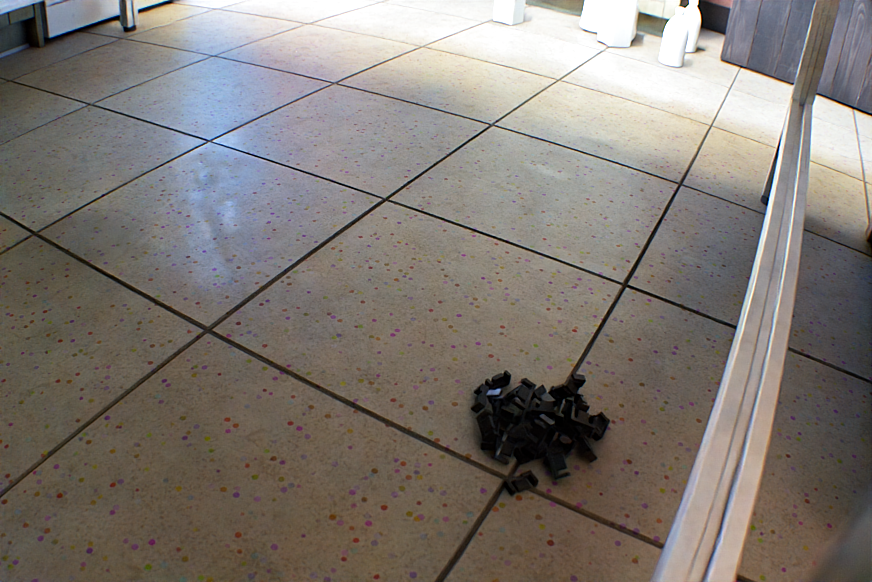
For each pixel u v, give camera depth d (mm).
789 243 643
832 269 1038
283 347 798
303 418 711
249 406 718
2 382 706
